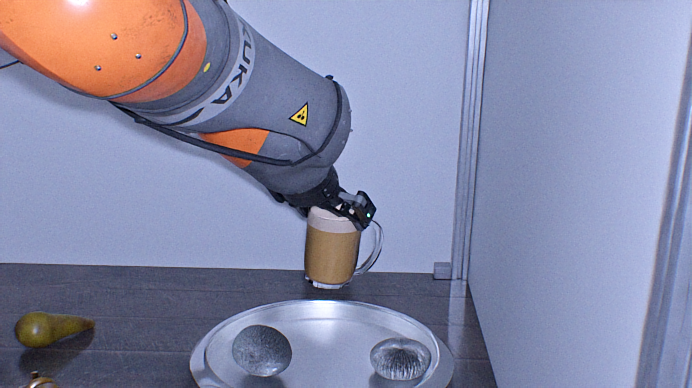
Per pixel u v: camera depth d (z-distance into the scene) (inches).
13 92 62.65
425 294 63.14
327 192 44.17
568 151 35.97
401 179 64.16
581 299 33.34
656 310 21.77
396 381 51.18
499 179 52.60
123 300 61.48
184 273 66.02
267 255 66.58
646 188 26.33
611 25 30.40
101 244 66.63
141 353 54.43
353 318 58.56
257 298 62.10
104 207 65.56
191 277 65.35
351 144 63.33
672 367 21.47
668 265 20.92
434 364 52.41
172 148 63.80
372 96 62.05
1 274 65.36
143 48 23.96
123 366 52.90
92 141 63.78
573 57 35.57
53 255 67.06
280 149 37.39
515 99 48.10
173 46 25.08
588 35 33.37
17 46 22.99
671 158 24.34
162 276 65.44
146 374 52.06
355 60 61.18
